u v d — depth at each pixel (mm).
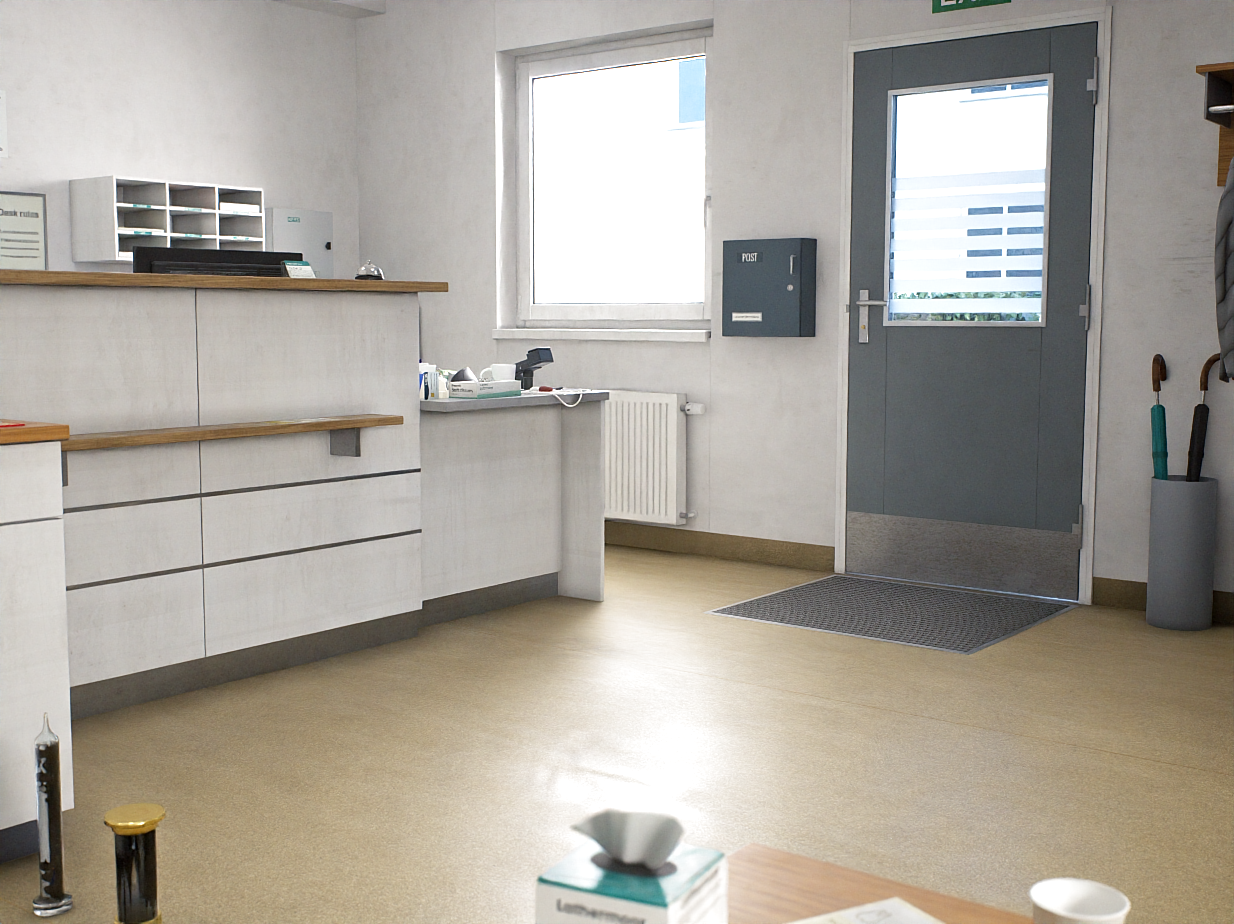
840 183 5392
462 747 3271
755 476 5729
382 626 4286
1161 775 3080
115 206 5637
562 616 4703
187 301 3646
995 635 4422
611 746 3280
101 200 5684
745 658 4129
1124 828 2760
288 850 2638
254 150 6542
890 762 3166
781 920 1281
